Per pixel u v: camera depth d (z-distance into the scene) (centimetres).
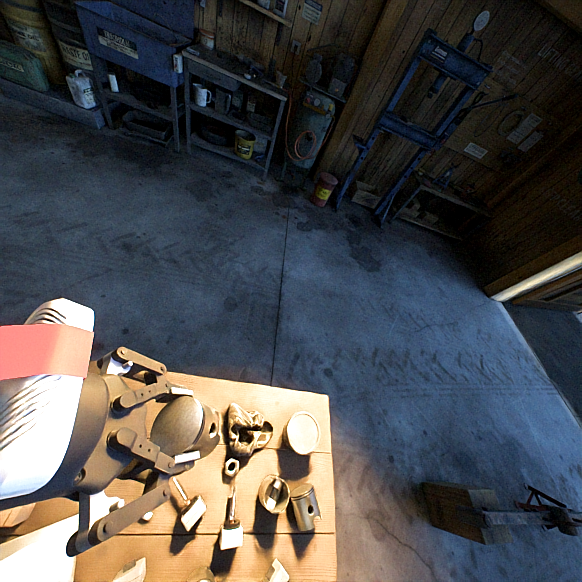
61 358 10.4
